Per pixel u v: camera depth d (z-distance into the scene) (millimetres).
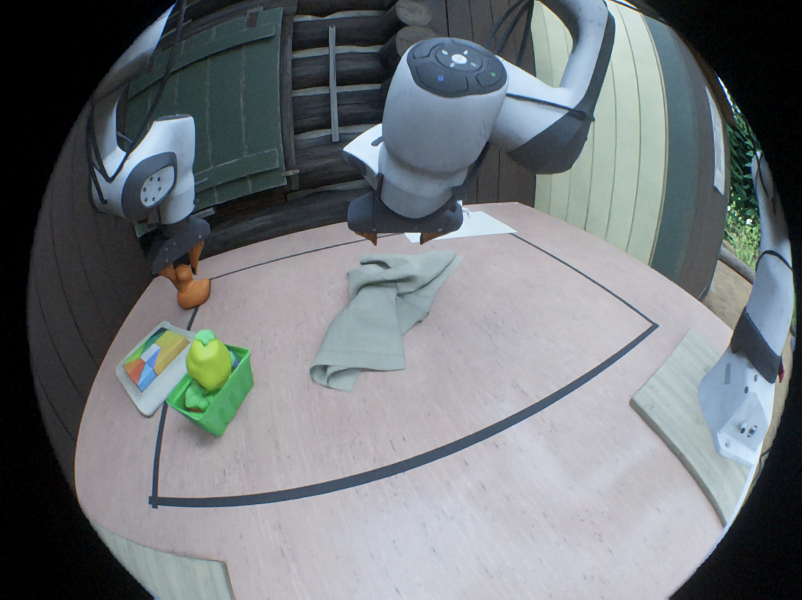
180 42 330
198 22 320
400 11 557
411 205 271
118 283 554
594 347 352
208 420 223
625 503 163
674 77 359
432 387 318
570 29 145
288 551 157
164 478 182
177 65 396
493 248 641
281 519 183
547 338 376
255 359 358
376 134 282
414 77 138
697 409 206
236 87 598
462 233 724
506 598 119
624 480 184
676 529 104
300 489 212
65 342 236
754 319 121
